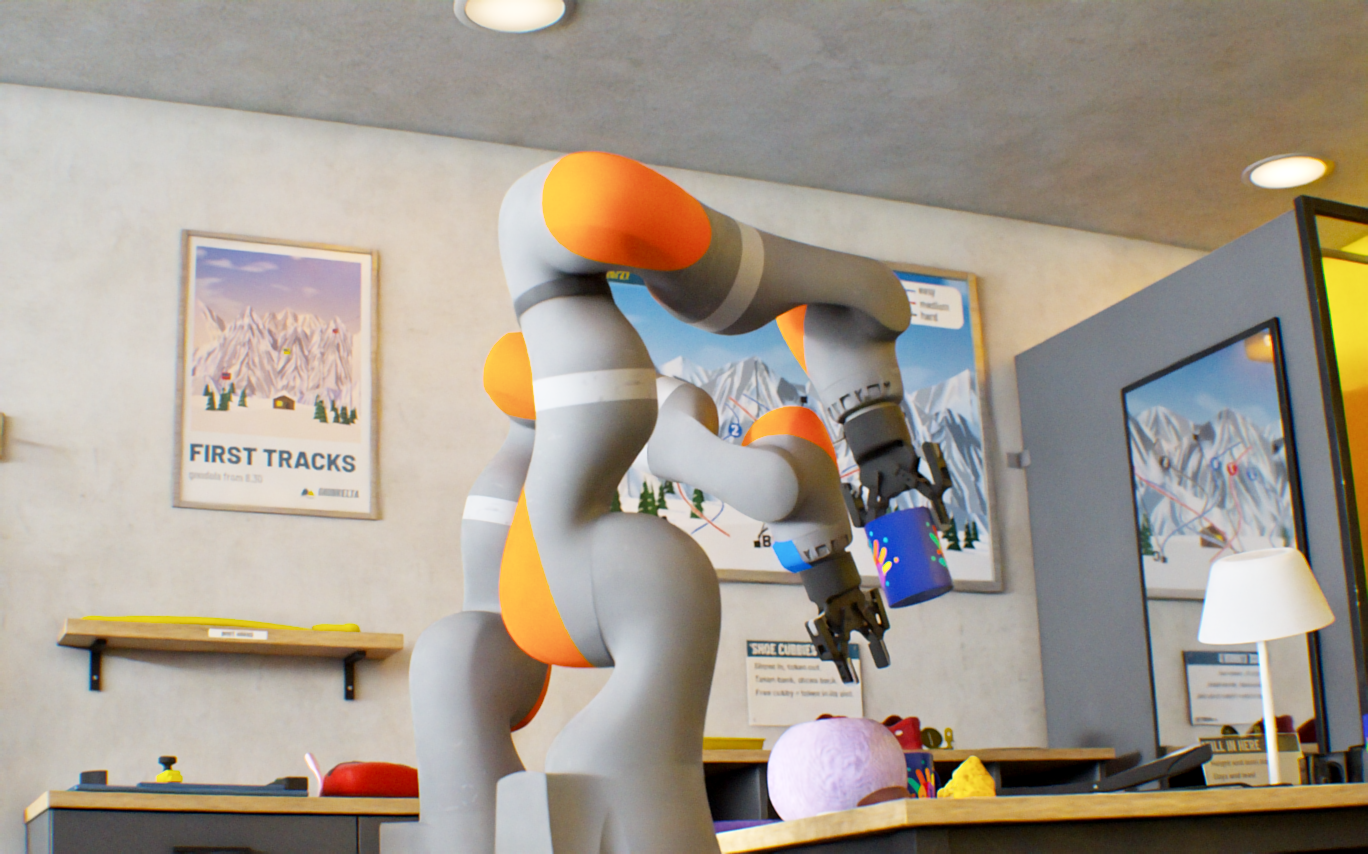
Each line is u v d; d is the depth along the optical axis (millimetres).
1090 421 4654
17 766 3683
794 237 4805
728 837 2389
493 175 4492
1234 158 4757
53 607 3799
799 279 2241
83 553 3855
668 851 1960
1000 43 4111
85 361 3961
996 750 4178
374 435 4190
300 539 4064
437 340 4321
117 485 3923
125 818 3313
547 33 3990
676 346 4564
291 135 4299
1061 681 4677
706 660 2060
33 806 3465
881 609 2599
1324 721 3809
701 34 4027
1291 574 2597
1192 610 4220
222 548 3985
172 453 3992
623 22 3959
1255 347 4090
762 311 2232
